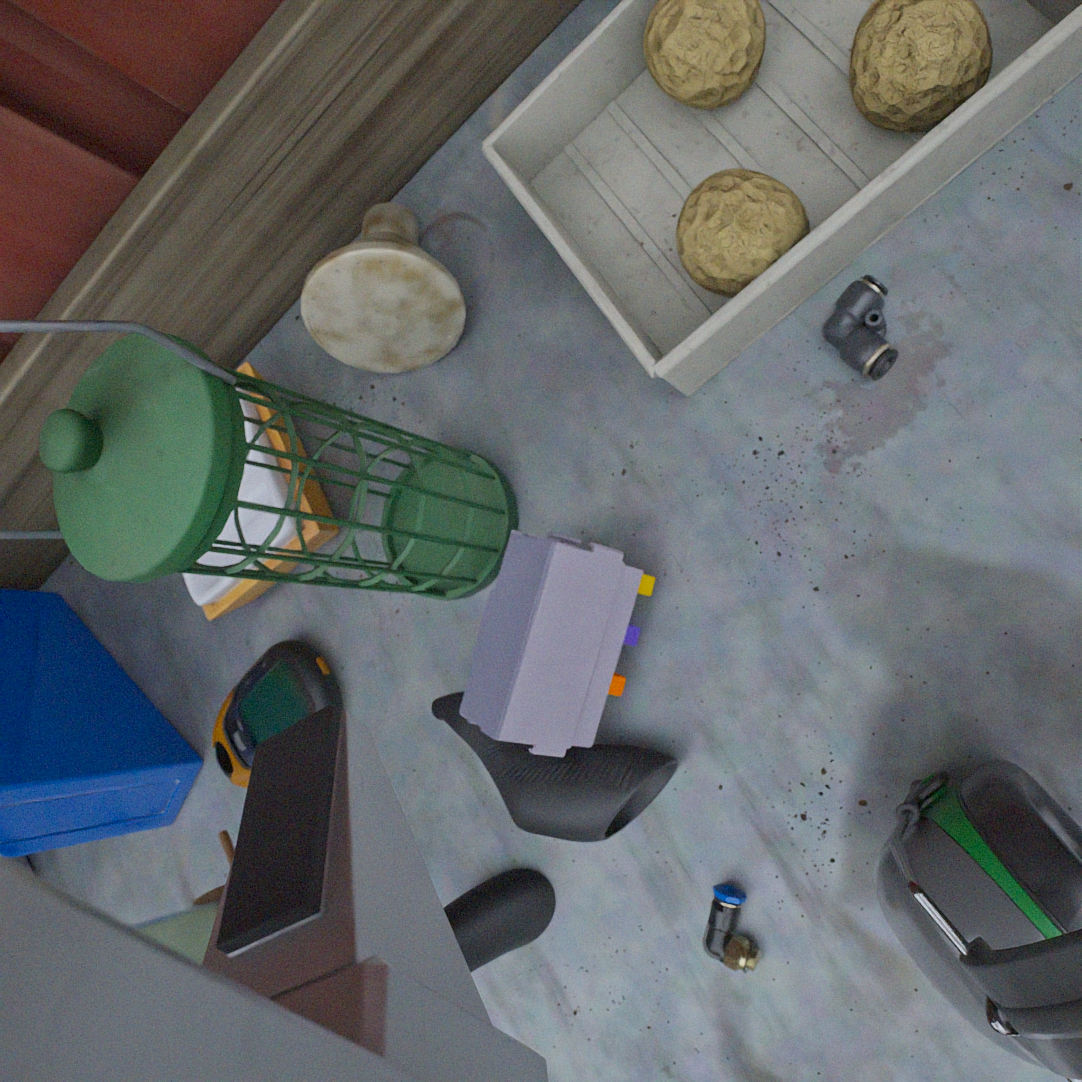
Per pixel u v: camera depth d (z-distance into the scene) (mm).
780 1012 362
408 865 96
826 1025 353
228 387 287
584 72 413
